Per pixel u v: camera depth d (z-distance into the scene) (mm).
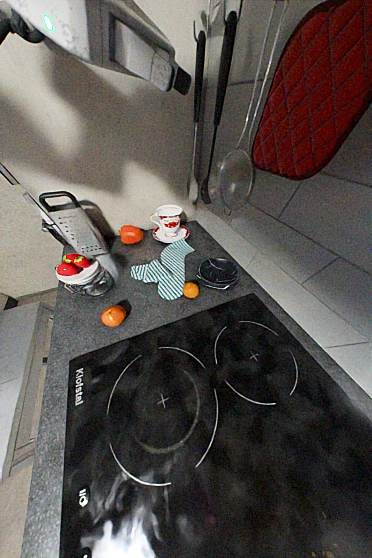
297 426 250
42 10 96
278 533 187
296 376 296
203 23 301
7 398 326
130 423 252
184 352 324
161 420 254
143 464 223
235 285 425
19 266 1153
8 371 359
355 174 199
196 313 391
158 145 433
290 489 208
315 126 174
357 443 237
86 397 274
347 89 144
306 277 311
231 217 463
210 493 206
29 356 385
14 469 277
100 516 195
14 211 868
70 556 177
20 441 303
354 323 260
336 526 190
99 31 107
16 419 309
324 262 270
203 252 553
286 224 311
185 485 211
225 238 535
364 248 216
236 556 177
